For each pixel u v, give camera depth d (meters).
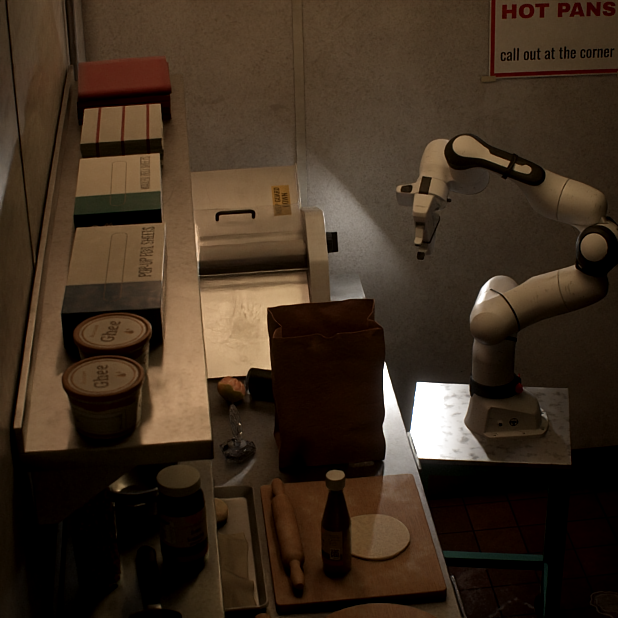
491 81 4.279
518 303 3.635
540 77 4.293
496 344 3.757
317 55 4.191
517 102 4.322
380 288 4.553
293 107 4.255
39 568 2.144
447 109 4.309
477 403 3.814
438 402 3.981
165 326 2.280
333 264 4.498
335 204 4.409
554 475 3.712
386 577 3.068
